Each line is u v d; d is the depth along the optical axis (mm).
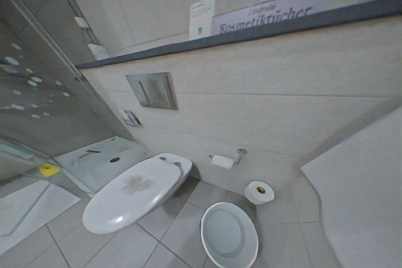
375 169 144
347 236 133
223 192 854
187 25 353
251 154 433
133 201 440
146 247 567
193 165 793
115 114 725
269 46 197
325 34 164
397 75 163
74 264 515
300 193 384
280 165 408
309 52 183
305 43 178
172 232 624
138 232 626
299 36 175
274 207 513
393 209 110
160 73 328
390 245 102
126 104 567
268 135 335
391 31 141
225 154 512
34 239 602
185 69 296
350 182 167
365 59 165
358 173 161
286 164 391
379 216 116
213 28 233
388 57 155
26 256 542
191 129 483
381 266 103
